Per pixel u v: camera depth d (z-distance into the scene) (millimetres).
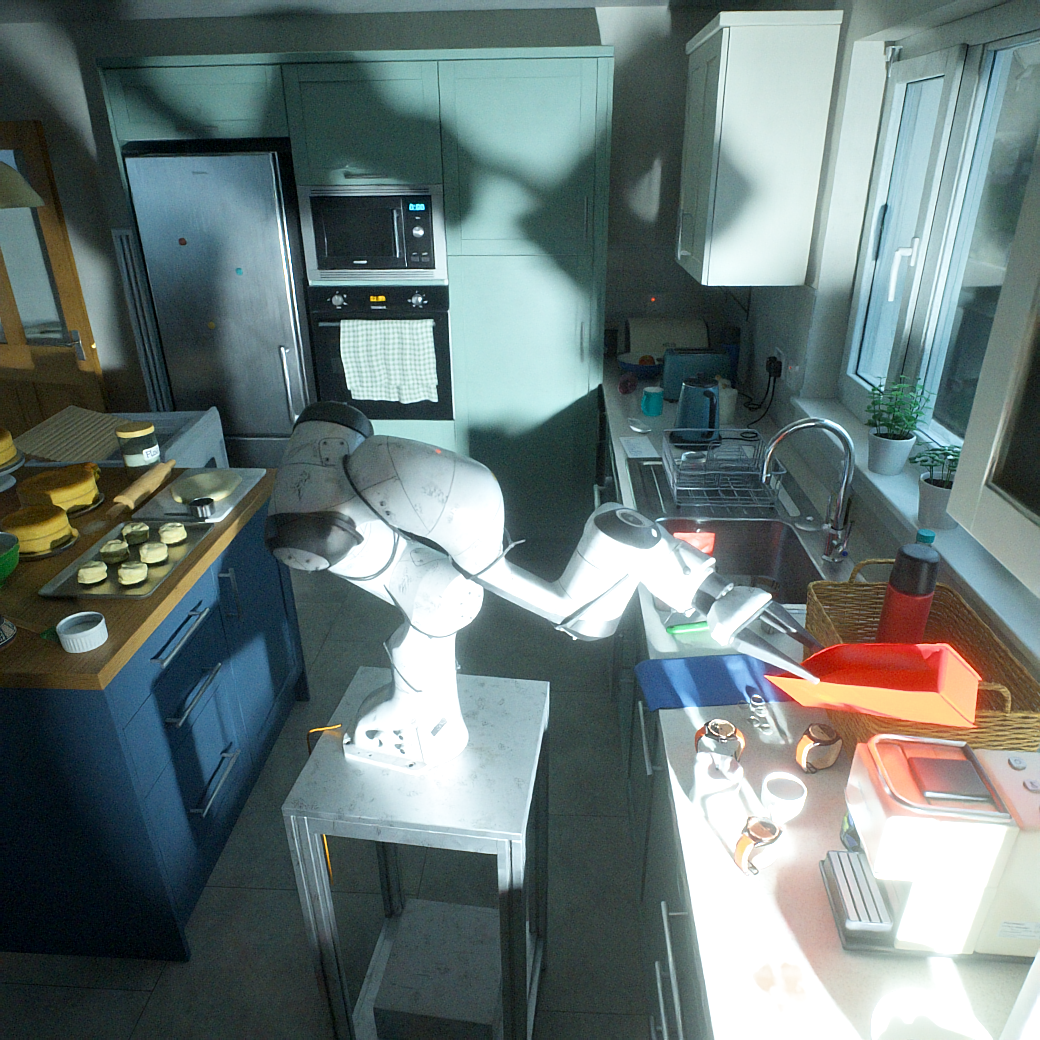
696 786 1151
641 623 1678
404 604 1190
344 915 2024
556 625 1019
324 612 3386
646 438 2694
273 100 2936
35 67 3475
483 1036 1538
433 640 1215
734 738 1208
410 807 1239
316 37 3371
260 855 2202
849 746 1246
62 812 1700
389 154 3005
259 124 2975
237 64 2884
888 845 864
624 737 2328
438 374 3348
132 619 1667
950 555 1535
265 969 1889
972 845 851
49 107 3545
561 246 3114
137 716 1666
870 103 2166
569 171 2999
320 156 3021
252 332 3269
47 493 2101
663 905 1136
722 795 1129
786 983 916
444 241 3128
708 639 1576
